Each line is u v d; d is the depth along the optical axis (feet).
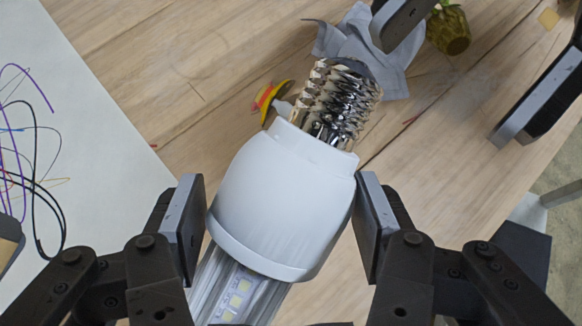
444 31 1.274
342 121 0.397
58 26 1.322
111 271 0.321
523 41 1.470
